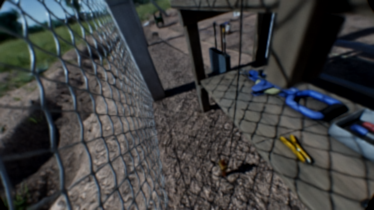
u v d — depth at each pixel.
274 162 0.348
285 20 0.108
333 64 0.978
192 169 0.631
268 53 0.825
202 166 0.631
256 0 0.160
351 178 0.295
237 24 2.412
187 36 0.600
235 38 1.876
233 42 1.774
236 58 1.401
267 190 0.511
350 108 0.419
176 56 1.846
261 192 0.510
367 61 0.927
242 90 0.596
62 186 0.157
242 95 0.571
